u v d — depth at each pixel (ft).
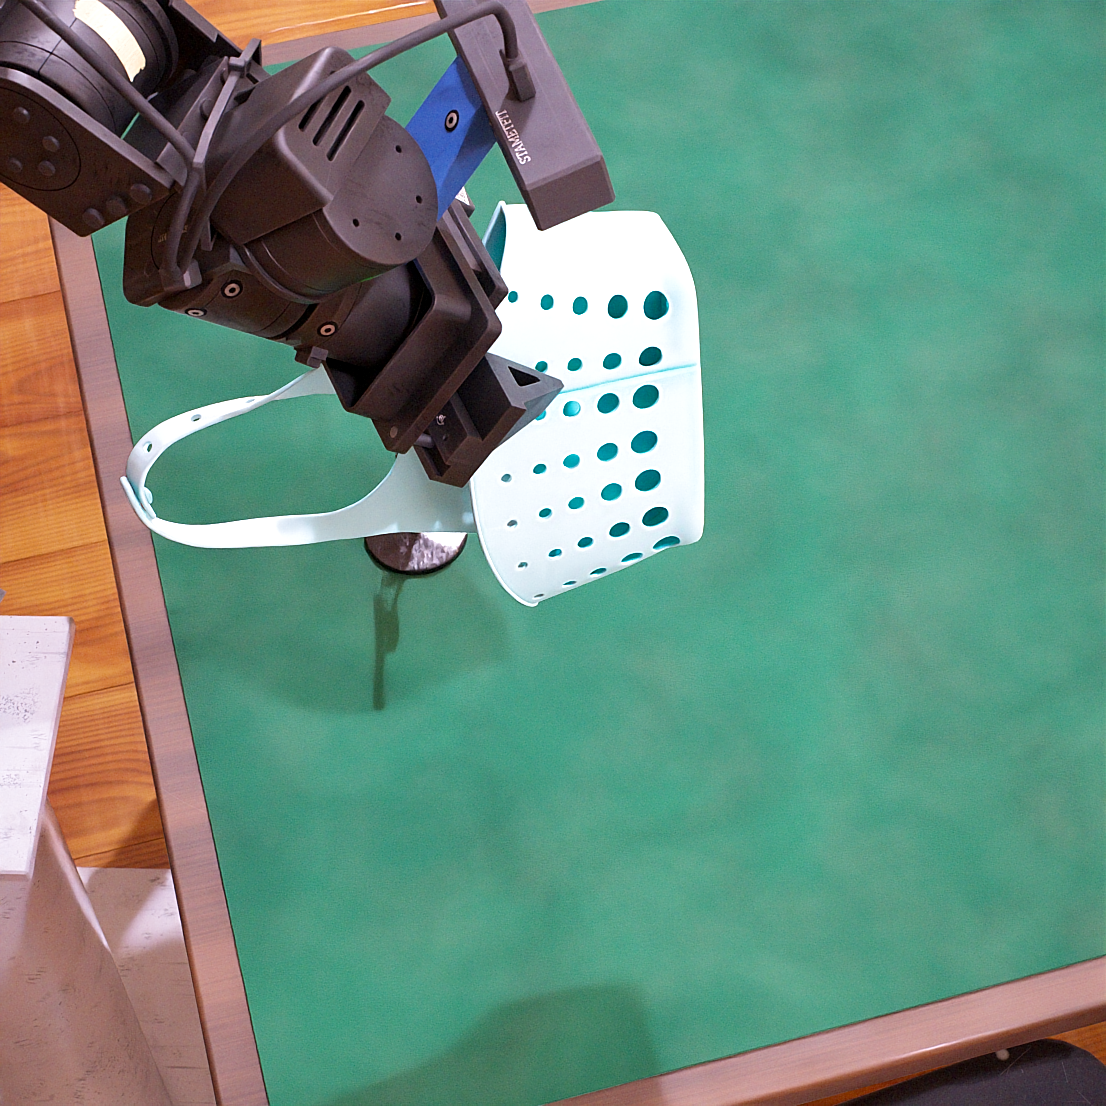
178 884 3.755
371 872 3.753
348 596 4.081
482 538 3.126
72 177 2.577
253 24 8.600
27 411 7.498
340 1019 3.600
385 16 8.611
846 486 4.206
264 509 4.200
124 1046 5.395
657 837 3.782
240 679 3.981
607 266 3.008
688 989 3.619
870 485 4.206
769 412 4.313
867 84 4.839
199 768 3.877
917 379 4.354
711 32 4.945
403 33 4.971
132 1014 5.467
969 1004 3.601
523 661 3.992
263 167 2.464
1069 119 4.767
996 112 4.783
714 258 4.549
